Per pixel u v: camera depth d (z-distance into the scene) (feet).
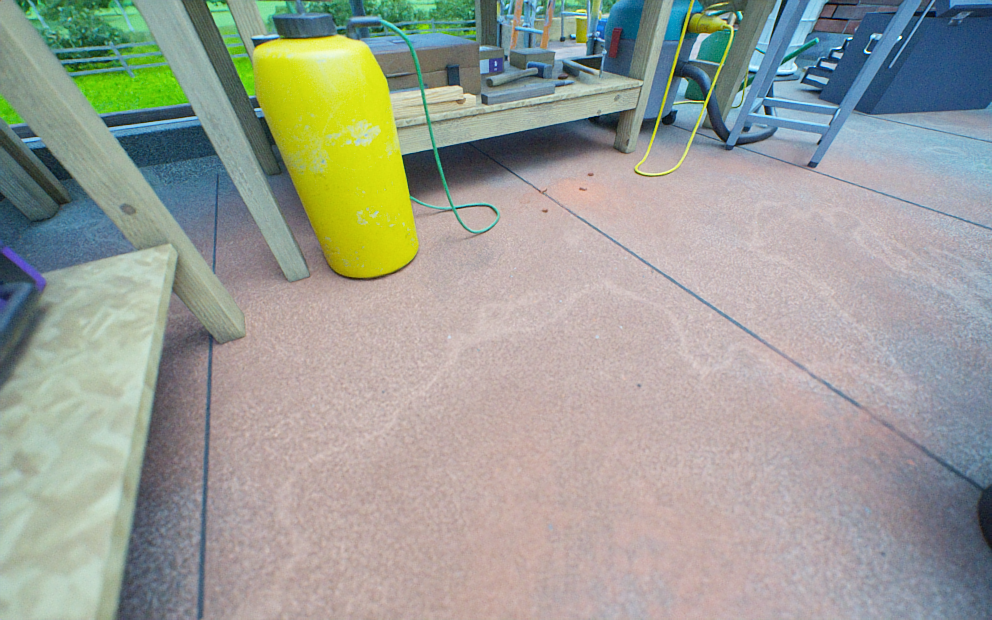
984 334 2.194
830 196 3.570
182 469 1.635
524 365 2.051
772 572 1.334
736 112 5.743
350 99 1.852
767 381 1.960
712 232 3.083
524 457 1.658
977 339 2.164
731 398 1.883
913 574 1.327
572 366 2.044
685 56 4.431
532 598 1.282
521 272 2.697
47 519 0.841
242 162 2.032
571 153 4.480
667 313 2.360
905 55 5.066
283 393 1.922
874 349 2.111
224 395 1.915
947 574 1.326
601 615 1.247
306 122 1.848
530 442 1.711
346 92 1.831
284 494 1.545
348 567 1.353
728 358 2.080
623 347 2.146
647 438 1.723
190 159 4.019
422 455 1.668
